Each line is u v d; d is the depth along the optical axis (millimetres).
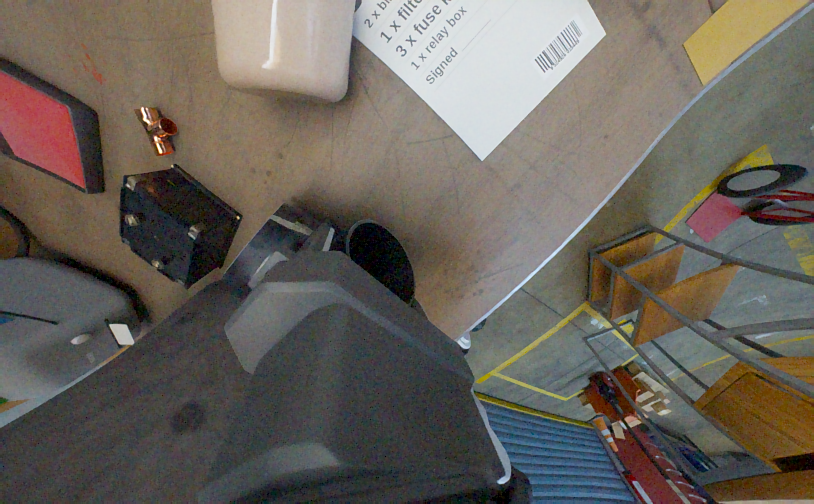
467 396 79
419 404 53
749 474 580
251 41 77
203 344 155
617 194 1025
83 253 242
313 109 159
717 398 571
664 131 149
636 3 111
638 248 1106
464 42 132
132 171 182
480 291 238
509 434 1755
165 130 162
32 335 180
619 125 150
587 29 119
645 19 114
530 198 186
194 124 162
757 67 708
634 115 145
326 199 194
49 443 87
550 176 176
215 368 143
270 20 75
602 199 182
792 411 447
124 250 235
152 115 148
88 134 157
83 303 214
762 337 1610
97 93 147
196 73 143
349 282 67
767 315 1455
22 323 182
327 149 173
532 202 188
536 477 1484
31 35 131
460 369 89
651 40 119
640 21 115
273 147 173
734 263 686
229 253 227
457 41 132
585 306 1416
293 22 79
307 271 63
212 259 206
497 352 1673
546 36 125
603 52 127
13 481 79
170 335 155
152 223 154
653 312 821
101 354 237
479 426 67
